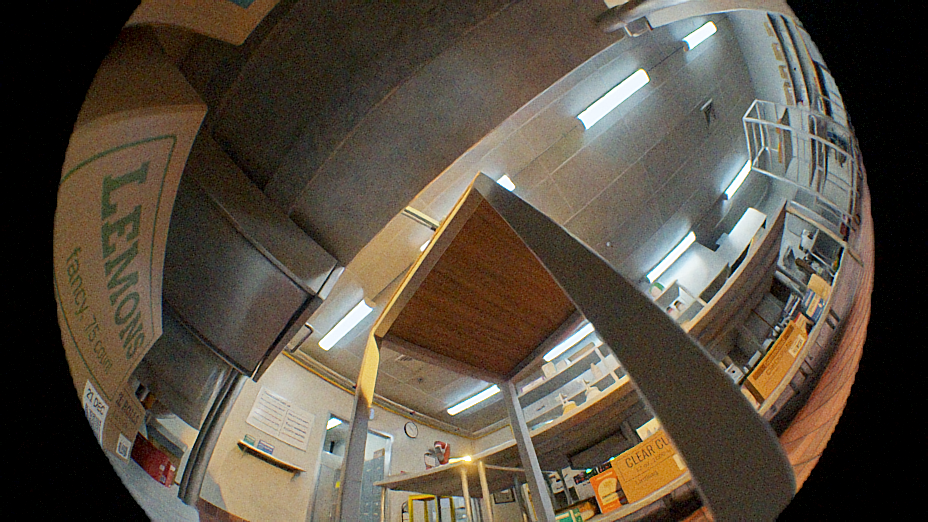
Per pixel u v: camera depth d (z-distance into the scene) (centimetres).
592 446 149.9
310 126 37.2
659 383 6.5
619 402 110.8
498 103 42.1
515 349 68.6
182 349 47.3
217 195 29.2
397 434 358.9
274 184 40.7
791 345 47.2
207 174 28.6
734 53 158.4
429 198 241.2
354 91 35.8
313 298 39.9
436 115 42.0
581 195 258.5
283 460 173.5
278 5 23.3
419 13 31.9
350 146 42.4
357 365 341.2
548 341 66.9
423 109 41.2
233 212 31.2
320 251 47.0
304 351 318.3
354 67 35.4
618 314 9.6
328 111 36.6
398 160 45.1
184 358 46.3
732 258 260.8
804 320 49.6
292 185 41.6
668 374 6.4
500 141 223.2
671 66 187.1
